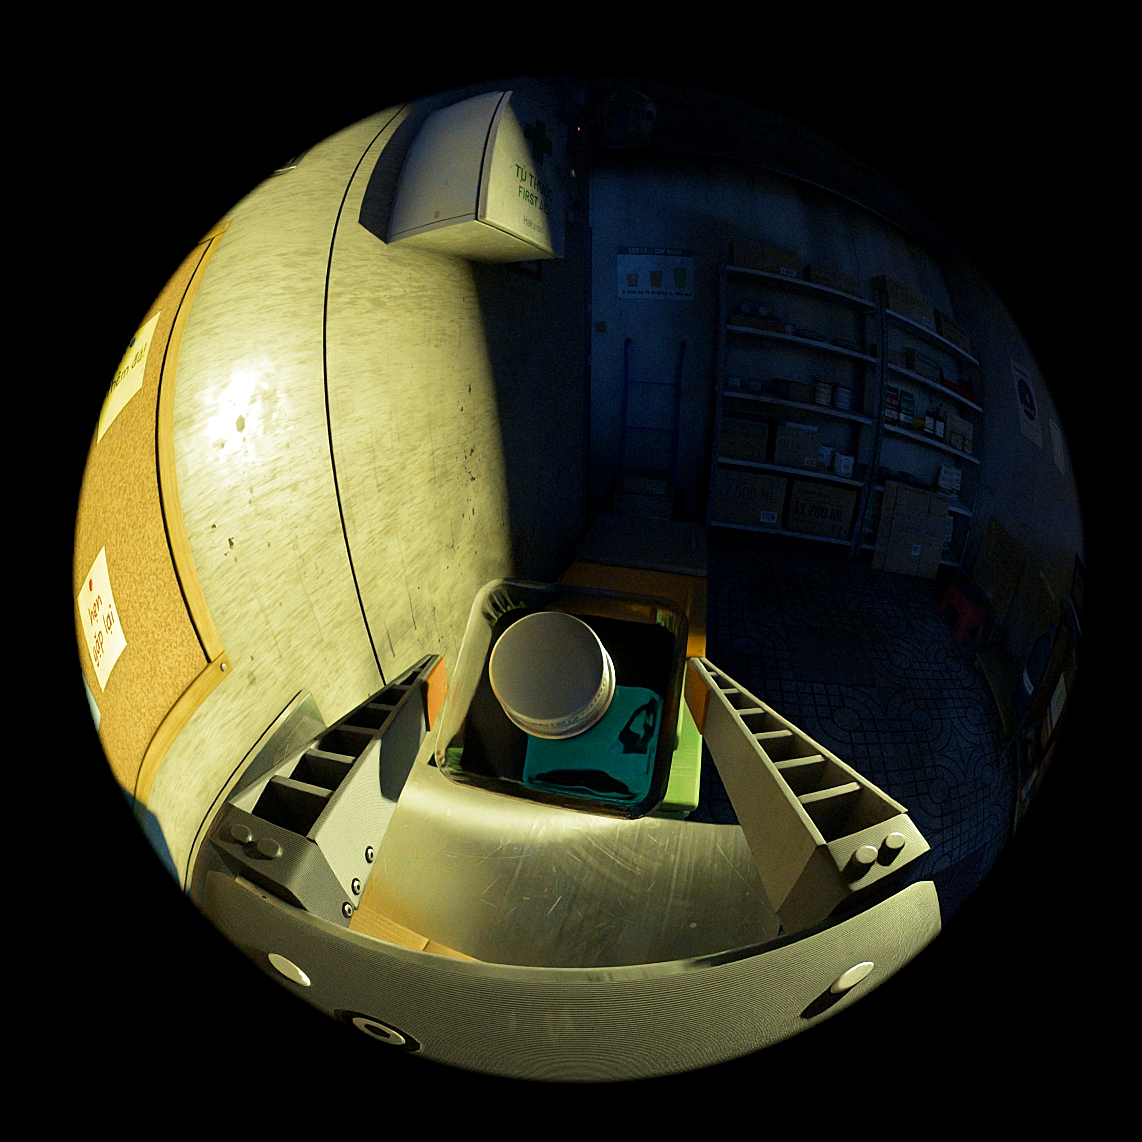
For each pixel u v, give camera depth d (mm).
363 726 86
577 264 1099
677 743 662
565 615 104
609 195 2159
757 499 2598
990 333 1117
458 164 301
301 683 395
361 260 346
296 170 100
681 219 2161
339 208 262
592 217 2285
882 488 2302
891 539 2367
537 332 912
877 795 54
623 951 230
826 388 2182
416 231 360
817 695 1548
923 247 1384
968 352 1609
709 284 2375
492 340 714
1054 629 859
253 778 293
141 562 173
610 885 287
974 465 2089
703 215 2101
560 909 267
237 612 304
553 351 1039
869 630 1899
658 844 320
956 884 472
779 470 2456
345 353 384
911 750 1214
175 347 141
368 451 466
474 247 479
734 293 2362
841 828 60
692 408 2826
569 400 1242
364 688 510
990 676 1356
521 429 924
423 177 313
